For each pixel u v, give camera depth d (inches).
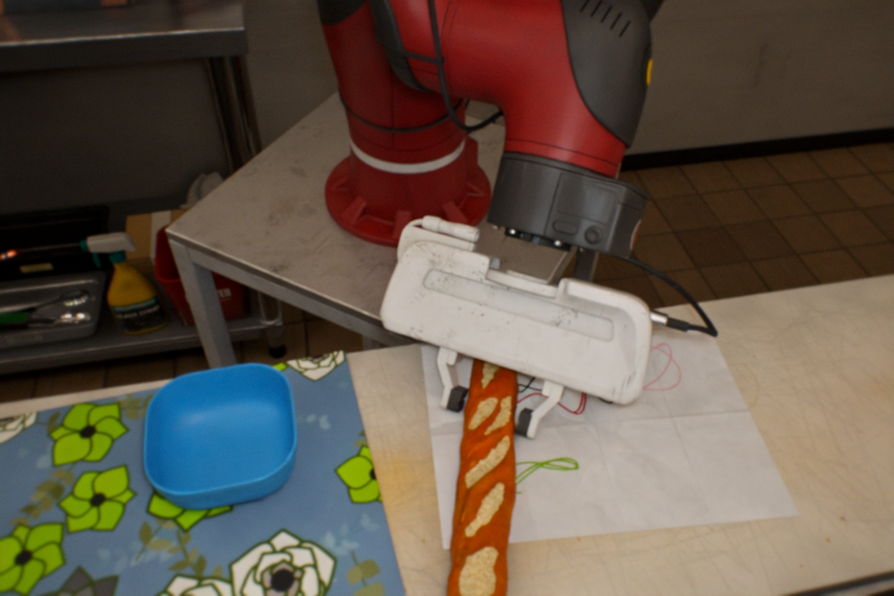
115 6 46.53
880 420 22.40
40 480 20.01
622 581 18.60
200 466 20.23
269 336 67.32
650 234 84.97
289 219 34.60
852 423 22.29
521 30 19.24
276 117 77.55
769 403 22.72
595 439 21.57
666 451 21.36
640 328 19.23
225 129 51.63
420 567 18.69
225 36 45.34
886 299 26.15
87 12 46.02
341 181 35.47
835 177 94.07
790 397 22.91
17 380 67.32
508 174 19.85
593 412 22.26
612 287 78.47
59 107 71.70
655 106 87.32
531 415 20.76
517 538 19.32
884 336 24.87
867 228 86.91
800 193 91.36
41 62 44.05
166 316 65.41
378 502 19.87
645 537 19.46
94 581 18.12
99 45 44.08
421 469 20.70
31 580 18.09
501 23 19.42
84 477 20.12
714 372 23.51
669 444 21.53
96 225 72.02
